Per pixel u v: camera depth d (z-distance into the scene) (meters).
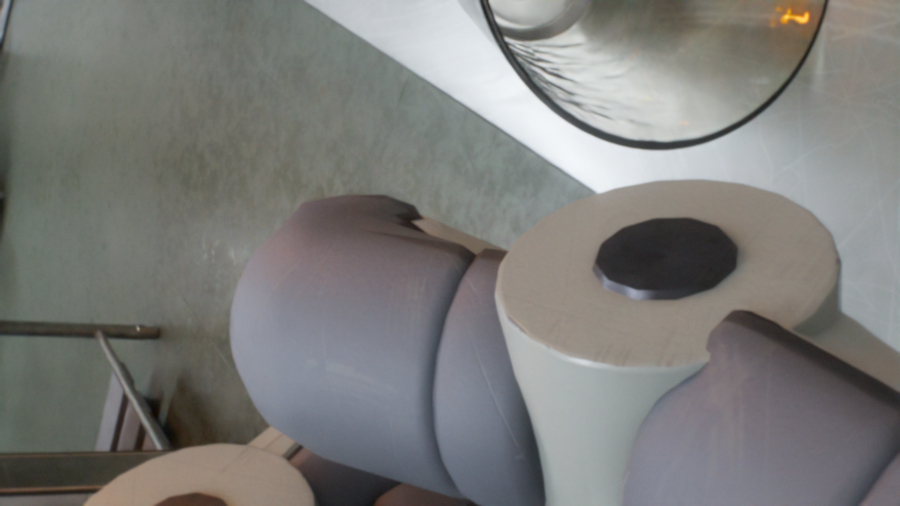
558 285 0.065
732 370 0.055
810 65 0.256
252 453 0.101
